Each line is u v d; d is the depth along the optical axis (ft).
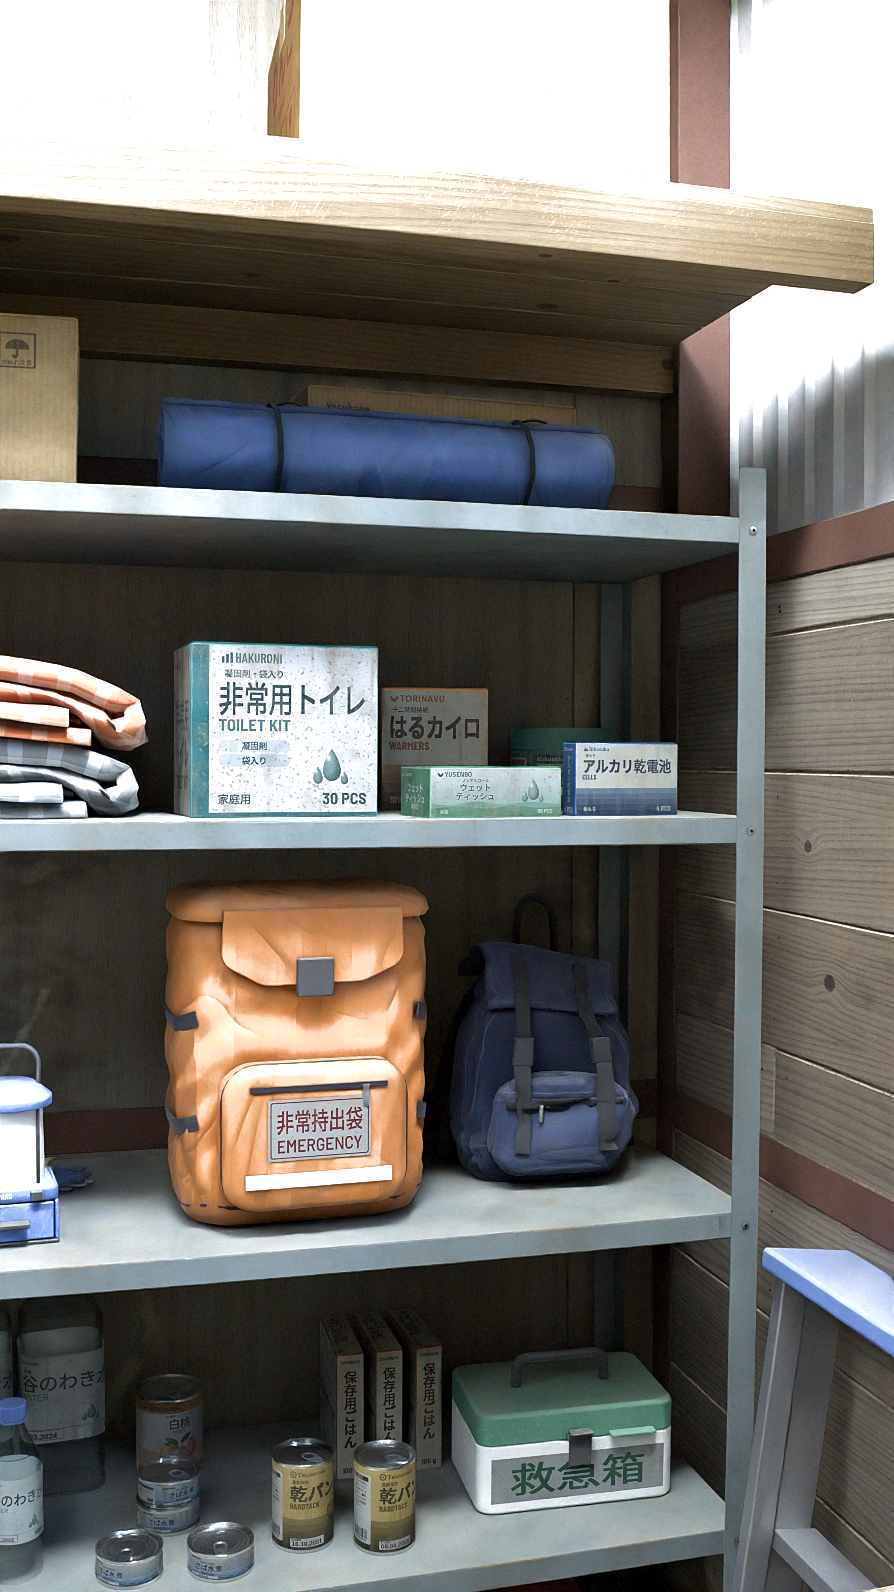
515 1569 5.723
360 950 5.716
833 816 5.875
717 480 7.305
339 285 6.351
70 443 5.321
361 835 5.499
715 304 6.577
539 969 6.439
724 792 6.800
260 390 6.905
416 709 6.372
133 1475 6.393
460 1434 6.375
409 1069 5.856
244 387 6.885
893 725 5.460
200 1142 5.627
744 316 7.274
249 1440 6.748
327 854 7.036
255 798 5.656
